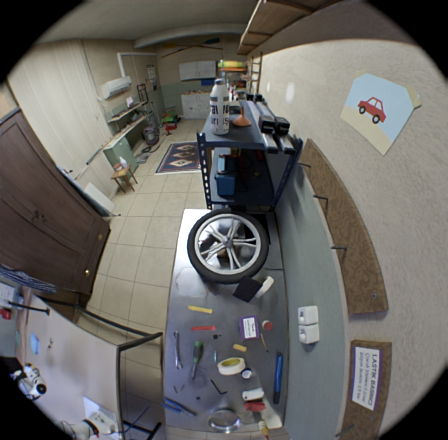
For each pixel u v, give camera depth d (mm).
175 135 3389
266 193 927
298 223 596
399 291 129
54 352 345
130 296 1366
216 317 589
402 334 89
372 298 179
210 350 503
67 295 1038
